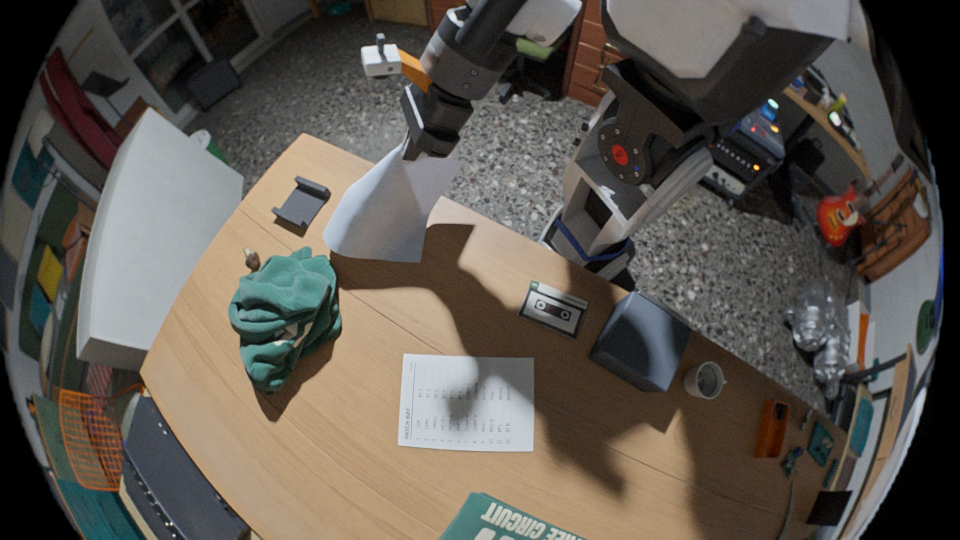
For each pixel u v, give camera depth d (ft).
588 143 1.519
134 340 2.208
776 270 4.256
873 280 3.517
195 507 1.234
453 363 1.598
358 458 1.430
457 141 1.192
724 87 0.598
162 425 1.491
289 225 1.971
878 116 1.966
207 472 1.351
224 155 5.876
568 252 2.251
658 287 4.298
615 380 1.523
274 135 5.922
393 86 6.205
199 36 5.674
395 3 6.579
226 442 1.440
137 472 1.305
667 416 1.425
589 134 1.445
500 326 1.665
